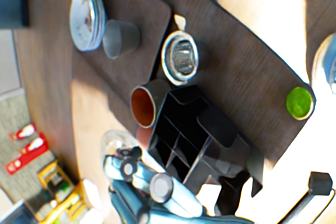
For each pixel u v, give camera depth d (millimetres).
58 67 849
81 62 291
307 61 944
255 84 340
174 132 328
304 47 908
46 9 561
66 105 1051
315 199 1403
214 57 316
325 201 1410
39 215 956
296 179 1320
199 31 291
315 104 353
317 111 1078
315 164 1254
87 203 602
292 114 312
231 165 422
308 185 170
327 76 757
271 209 1473
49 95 973
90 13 206
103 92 340
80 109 361
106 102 355
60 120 1133
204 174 400
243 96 352
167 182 129
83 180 520
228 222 152
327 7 793
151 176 125
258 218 1532
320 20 831
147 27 275
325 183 160
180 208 130
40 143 1189
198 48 257
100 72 304
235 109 365
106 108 363
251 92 348
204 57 283
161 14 266
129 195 116
